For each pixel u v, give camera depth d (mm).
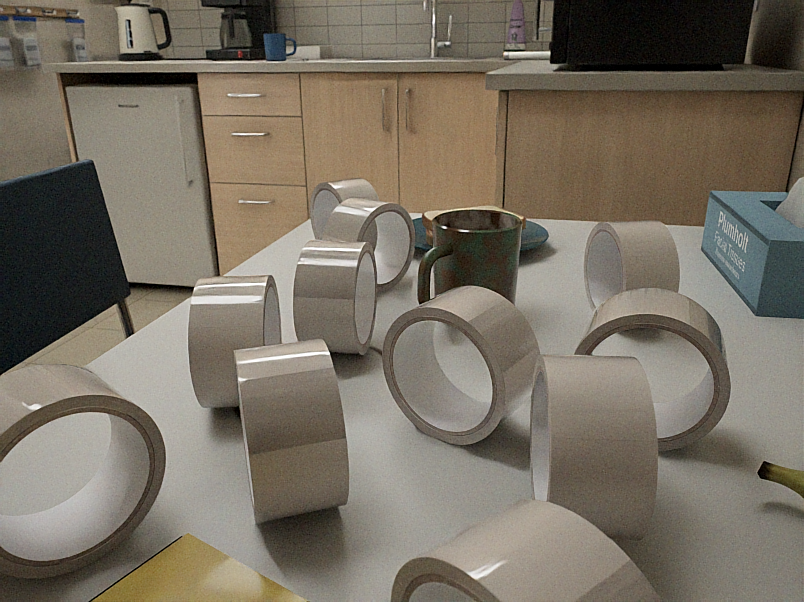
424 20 2742
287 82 2365
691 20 1240
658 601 209
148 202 2687
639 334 599
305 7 2839
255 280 461
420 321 423
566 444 309
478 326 401
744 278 670
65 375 337
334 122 2375
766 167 1260
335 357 562
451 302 419
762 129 1239
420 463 419
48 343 894
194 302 442
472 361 552
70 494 394
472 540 224
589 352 420
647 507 309
